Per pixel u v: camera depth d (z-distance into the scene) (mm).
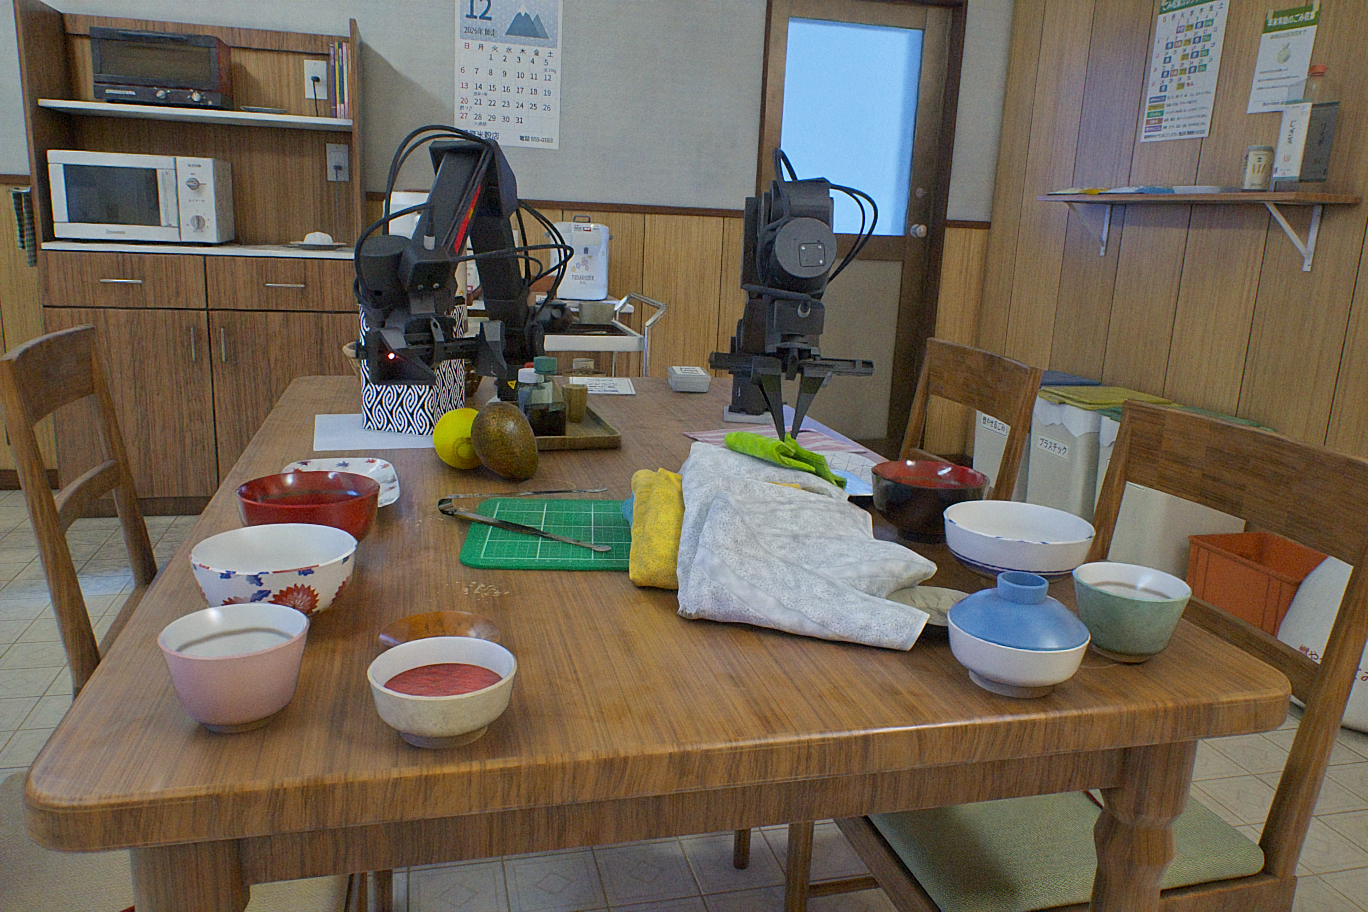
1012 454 1609
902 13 4125
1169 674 753
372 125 3648
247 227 3612
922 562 839
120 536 3188
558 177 3851
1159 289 3360
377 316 1124
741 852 1688
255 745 598
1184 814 1085
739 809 713
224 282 3242
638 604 841
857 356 4441
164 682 670
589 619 805
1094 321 3683
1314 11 2765
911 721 663
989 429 3669
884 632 767
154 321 3217
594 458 1332
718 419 1627
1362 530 1006
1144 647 755
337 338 3367
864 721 660
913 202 4325
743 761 631
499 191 1363
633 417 1612
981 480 1056
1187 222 3233
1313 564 2741
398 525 1018
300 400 1625
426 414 1402
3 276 3469
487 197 1390
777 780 642
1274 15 2893
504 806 598
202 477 3362
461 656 660
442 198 1289
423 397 1396
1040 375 1587
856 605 789
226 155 3542
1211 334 3144
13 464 3612
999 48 4168
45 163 3138
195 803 551
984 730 672
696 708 667
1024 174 4090
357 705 651
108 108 3133
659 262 4022
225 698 590
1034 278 4035
